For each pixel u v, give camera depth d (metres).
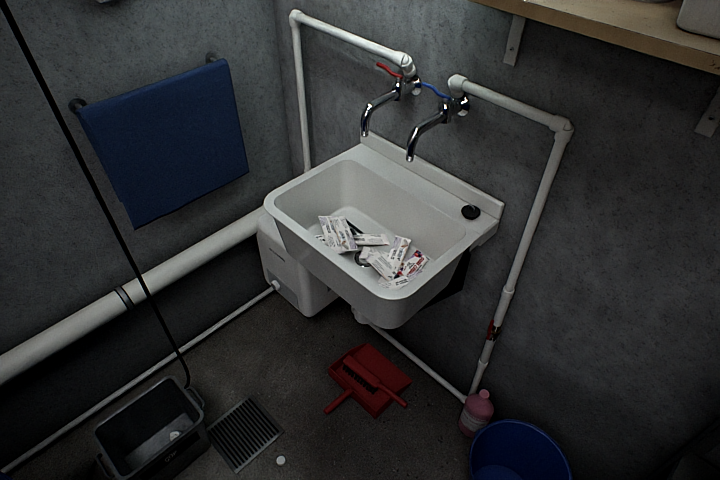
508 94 0.983
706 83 0.728
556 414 1.402
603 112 0.862
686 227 0.859
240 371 1.808
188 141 1.335
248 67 1.440
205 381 1.778
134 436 1.561
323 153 1.597
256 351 1.871
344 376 1.791
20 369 1.293
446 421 1.674
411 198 1.239
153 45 1.206
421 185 1.258
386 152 1.334
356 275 1.032
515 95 0.972
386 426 1.660
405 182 1.266
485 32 0.950
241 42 1.380
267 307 2.025
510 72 0.954
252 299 1.994
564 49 0.855
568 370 1.270
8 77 1.022
